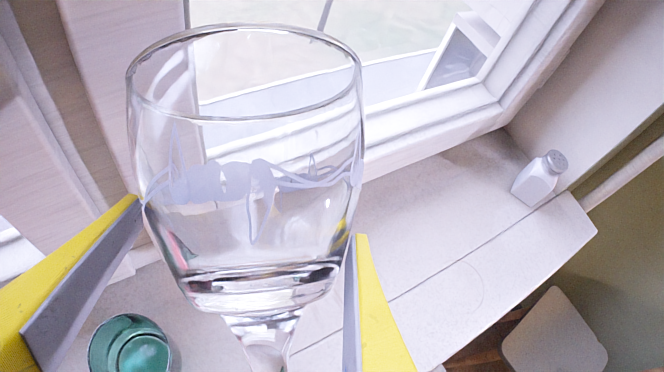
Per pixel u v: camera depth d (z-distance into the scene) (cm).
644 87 42.9
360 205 52.7
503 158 63.6
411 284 48.1
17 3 13.4
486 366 136.8
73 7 13.3
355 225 50.9
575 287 120.3
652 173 85.9
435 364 43.3
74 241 8.6
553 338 99.9
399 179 56.4
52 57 16.6
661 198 85.2
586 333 102.7
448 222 54.3
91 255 8.6
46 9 14.5
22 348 6.0
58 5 12.9
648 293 95.0
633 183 91.9
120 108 19.4
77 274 8.0
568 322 103.6
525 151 65.4
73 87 18.9
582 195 108.6
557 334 100.8
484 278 50.7
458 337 45.6
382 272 48.2
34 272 7.3
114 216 10.0
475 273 50.9
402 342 7.9
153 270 42.1
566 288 124.0
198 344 39.1
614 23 43.4
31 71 16.4
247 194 8.5
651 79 41.6
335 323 43.6
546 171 53.2
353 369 7.4
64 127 20.7
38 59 16.2
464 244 52.9
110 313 38.3
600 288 110.9
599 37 46.2
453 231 53.7
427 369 42.8
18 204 20.1
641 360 101.1
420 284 48.6
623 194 95.7
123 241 10.4
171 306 40.5
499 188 59.8
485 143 64.5
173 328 39.3
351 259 10.7
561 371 94.8
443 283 49.1
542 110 59.4
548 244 56.2
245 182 8.4
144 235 36.5
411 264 49.6
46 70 17.0
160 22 16.5
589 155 54.3
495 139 65.7
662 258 88.7
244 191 8.5
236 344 40.0
